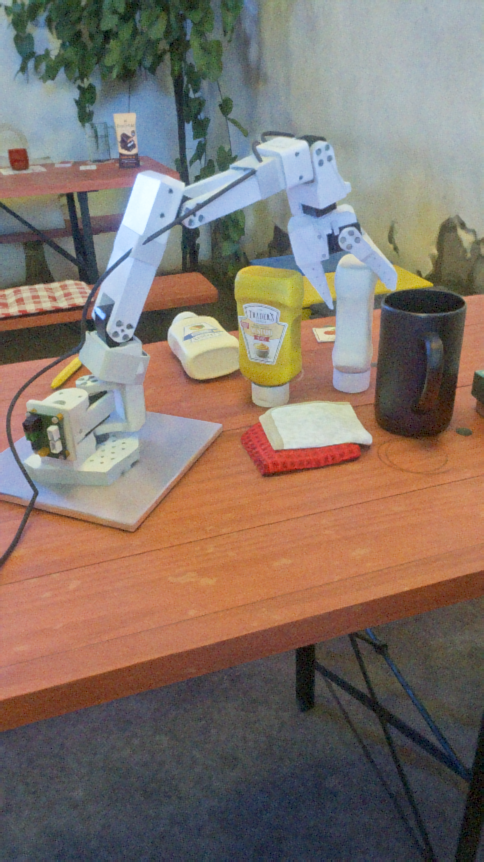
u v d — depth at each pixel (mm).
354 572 506
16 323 1917
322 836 1097
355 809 1134
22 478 619
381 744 1239
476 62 1511
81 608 482
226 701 1333
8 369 865
